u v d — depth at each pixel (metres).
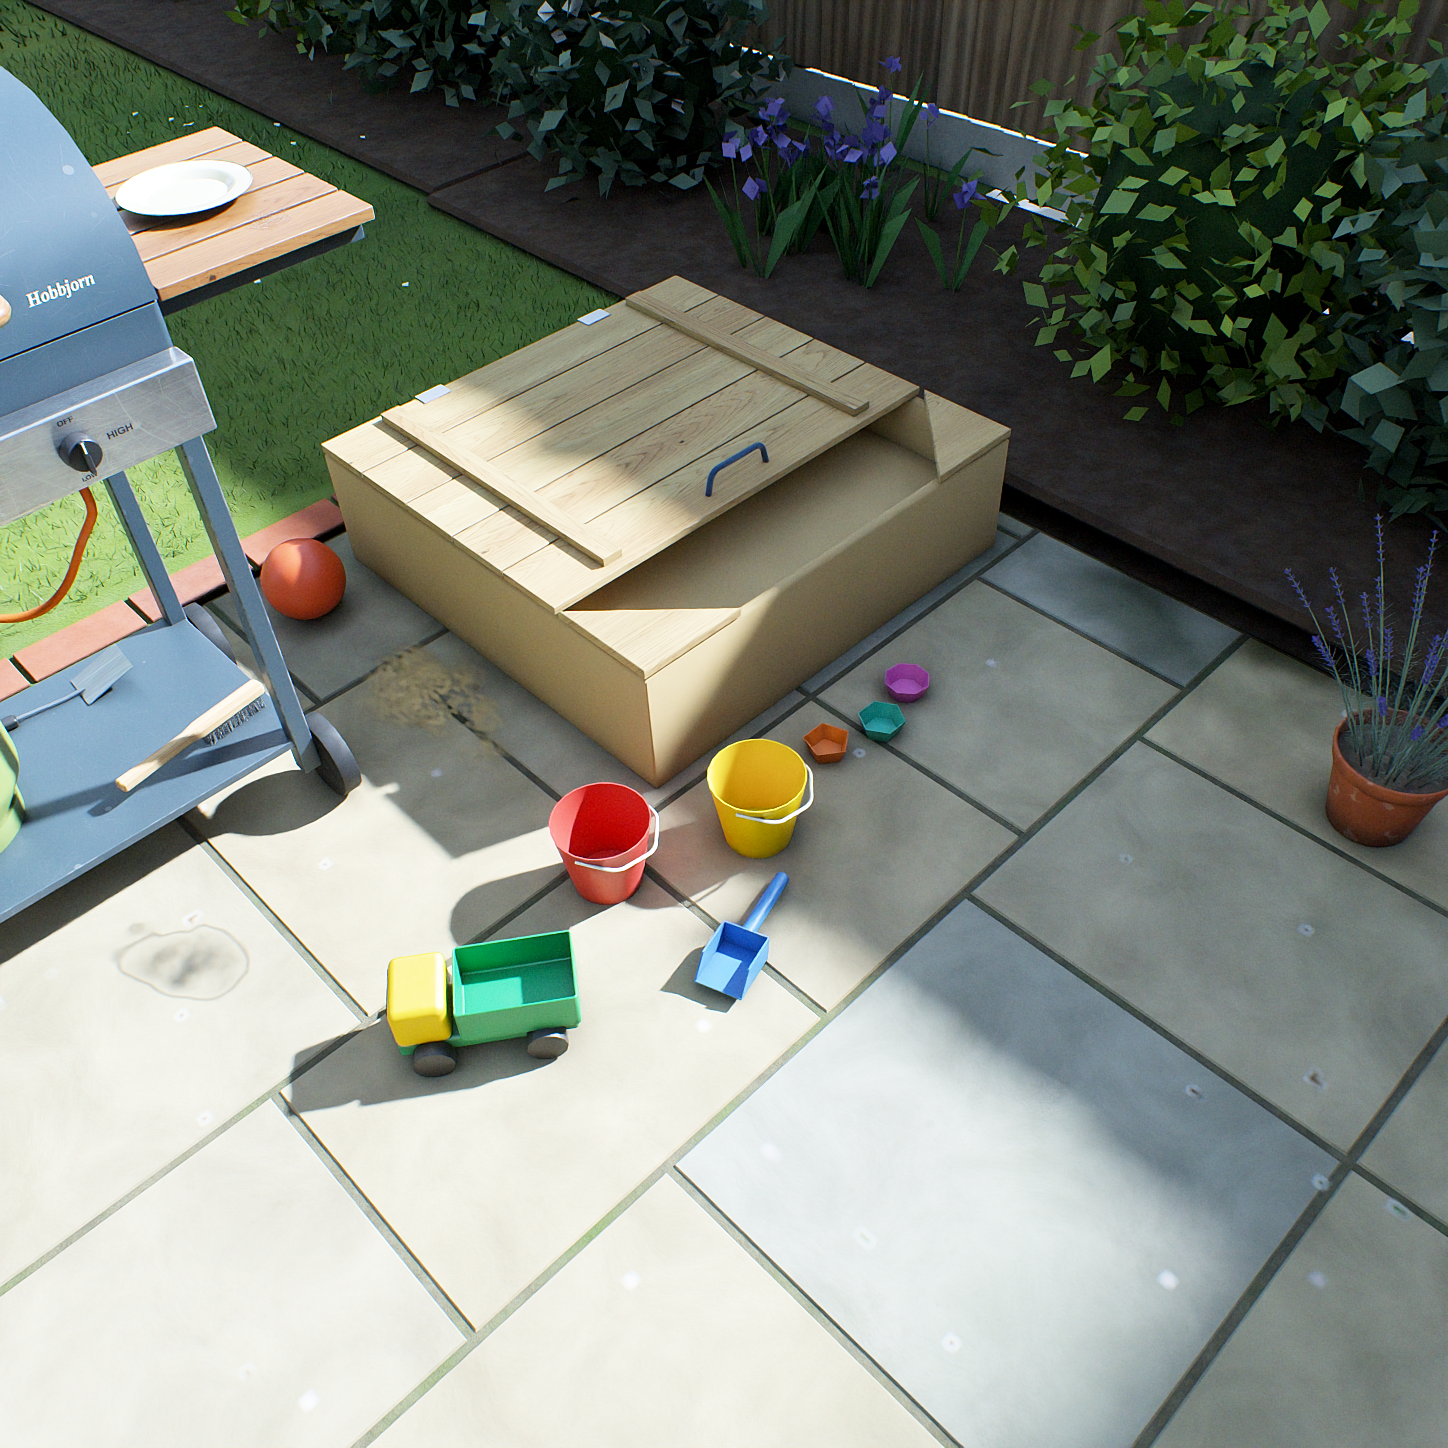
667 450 2.327
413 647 2.372
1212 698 2.207
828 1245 1.574
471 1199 1.630
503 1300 1.541
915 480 2.450
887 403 2.411
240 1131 1.706
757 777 2.032
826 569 2.135
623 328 2.642
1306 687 2.218
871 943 1.880
